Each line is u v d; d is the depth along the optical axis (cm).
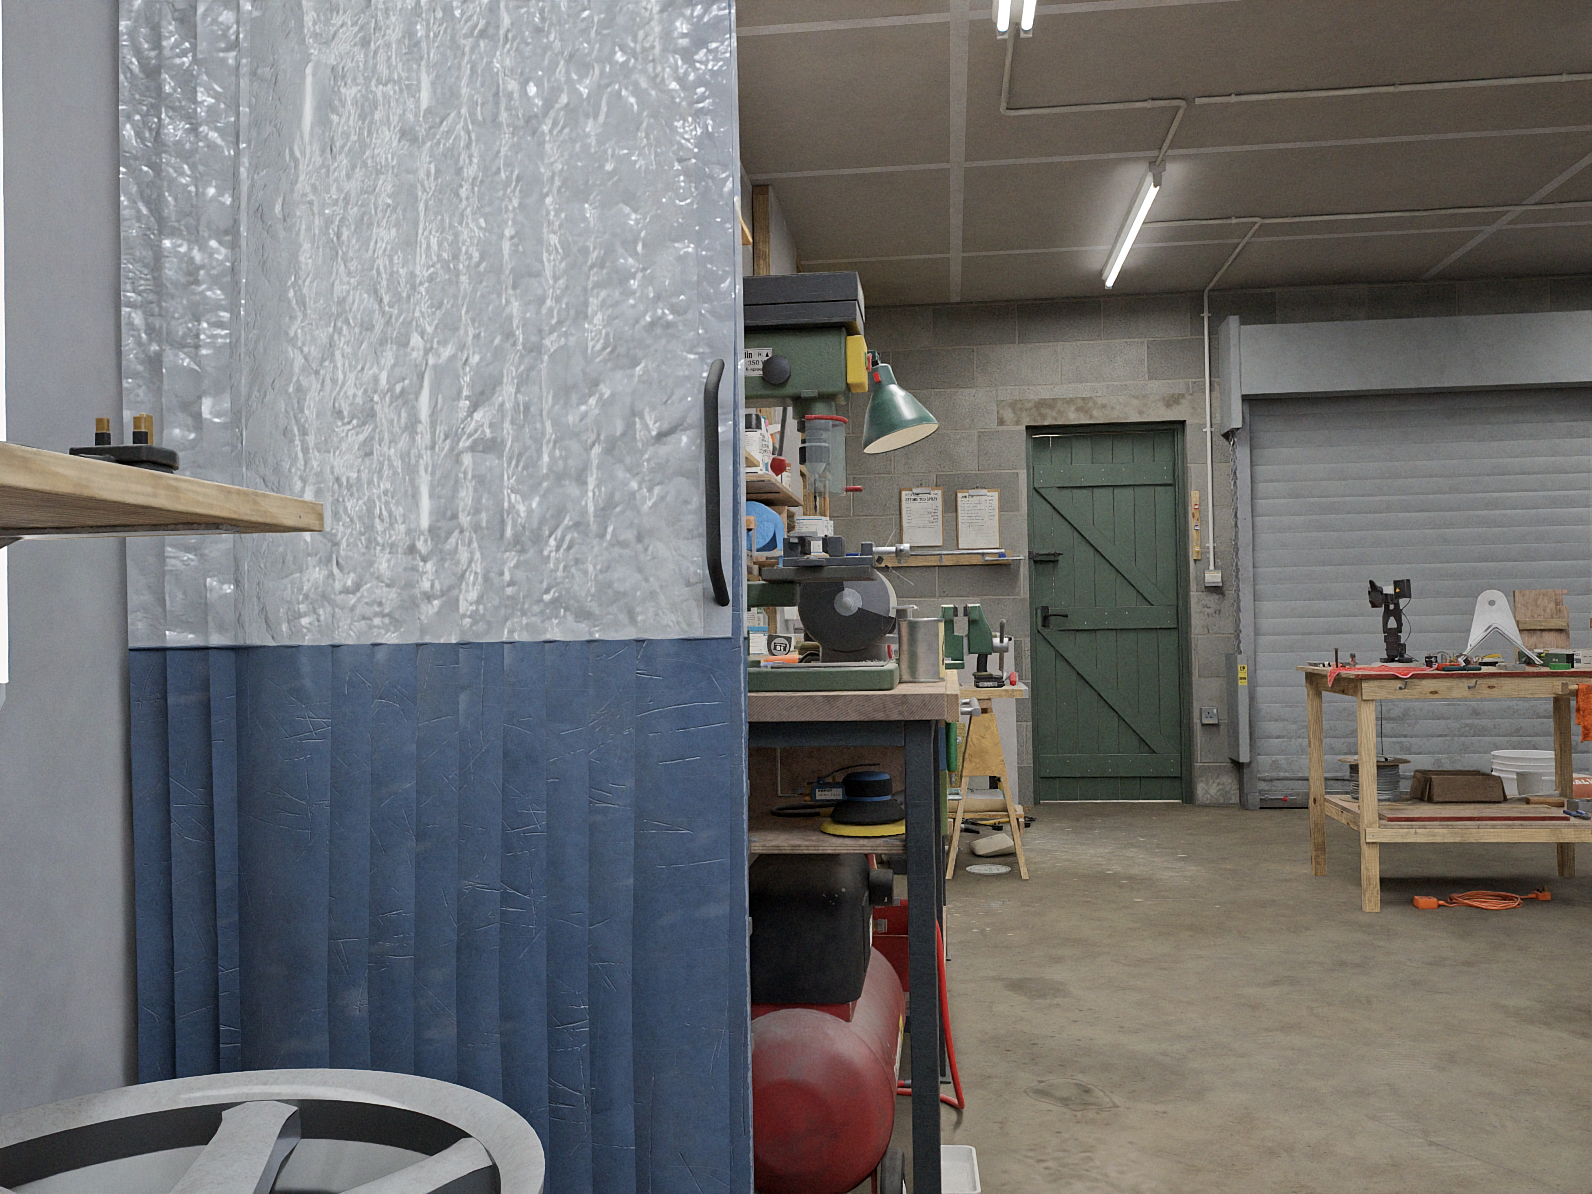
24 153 104.3
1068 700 701.3
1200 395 678.3
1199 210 545.0
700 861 105.8
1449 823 425.1
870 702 181.2
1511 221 568.7
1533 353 631.2
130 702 114.1
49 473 54.6
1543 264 640.5
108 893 112.8
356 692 108.7
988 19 368.1
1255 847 553.7
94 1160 82.8
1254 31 378.8
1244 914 430.0
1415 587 660.4
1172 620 693.4
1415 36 384.1
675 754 105.6
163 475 62.5
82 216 111.2
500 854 107.2
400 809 107.9
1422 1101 262.8
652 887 105.3
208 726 115.0
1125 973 361.5
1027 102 427.7
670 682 105.7
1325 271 645.9
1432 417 663.0
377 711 108.5
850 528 698.4
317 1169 85.0
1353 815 456.1
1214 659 675.9
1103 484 698.4
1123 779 697.5
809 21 367.2
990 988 349.2
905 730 183.6
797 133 450.9
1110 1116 258.0
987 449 690.6
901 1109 263.8
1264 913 430.9
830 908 204.1
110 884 113.1
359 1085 86.7
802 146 463.3
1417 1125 250.5
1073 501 702.3
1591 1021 311.7
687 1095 105.2
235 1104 86.1
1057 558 695.3
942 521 691.8
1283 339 644.7
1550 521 654.2
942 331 694.0
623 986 105.5
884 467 696.7
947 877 498.4
